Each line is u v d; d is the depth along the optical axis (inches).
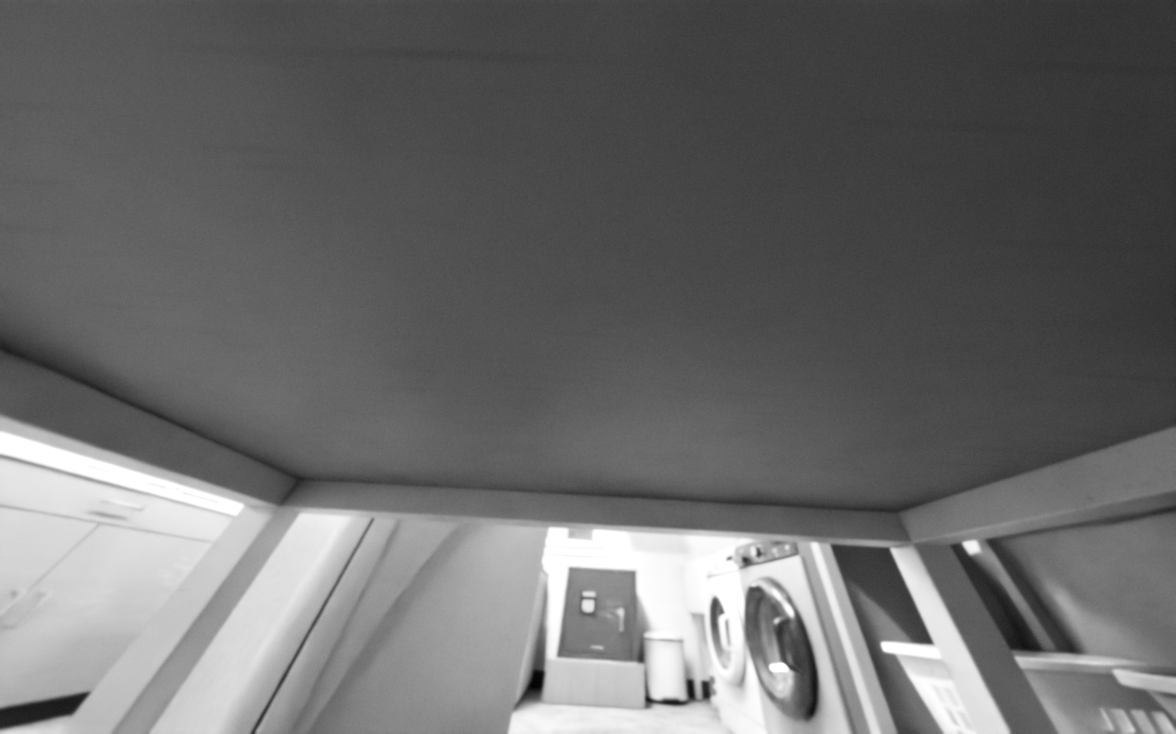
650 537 117.13
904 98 4.54
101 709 14.45
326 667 26.53
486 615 36.12
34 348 10.64
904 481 16.56
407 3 4.04
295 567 30.93
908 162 5.17
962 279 6.85
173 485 83.59
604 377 10.39
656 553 113.72
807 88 4.51
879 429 12.28
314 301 8.29
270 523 19.96
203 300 8.46
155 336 9.80
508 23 4.14
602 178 5.58
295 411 13.47
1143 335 7.86
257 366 10.86
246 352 10.24
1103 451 12.60
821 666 41.17
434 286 7.70
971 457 13.87
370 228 6.56
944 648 17.57
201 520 67.95
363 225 6.51
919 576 19.25
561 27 4.15
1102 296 7.02
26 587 47.38
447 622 33.60
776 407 11.36
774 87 4.52
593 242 6.57
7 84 4.92
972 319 7.71
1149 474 11.50
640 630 99.31
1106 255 6.26
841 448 13.78
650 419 12.52
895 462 14.69
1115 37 3.99
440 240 6.70
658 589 106.60
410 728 28.49
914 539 19.75
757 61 4.31
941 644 17.73
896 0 3.83
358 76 4.64
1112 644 36.92
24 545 46.84
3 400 10.78
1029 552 44.62
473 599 36.03
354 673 27.86
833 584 42.78
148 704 15.07
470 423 13.58
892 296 7.29
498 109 4.87
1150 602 34.75
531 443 14.96
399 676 29.53
